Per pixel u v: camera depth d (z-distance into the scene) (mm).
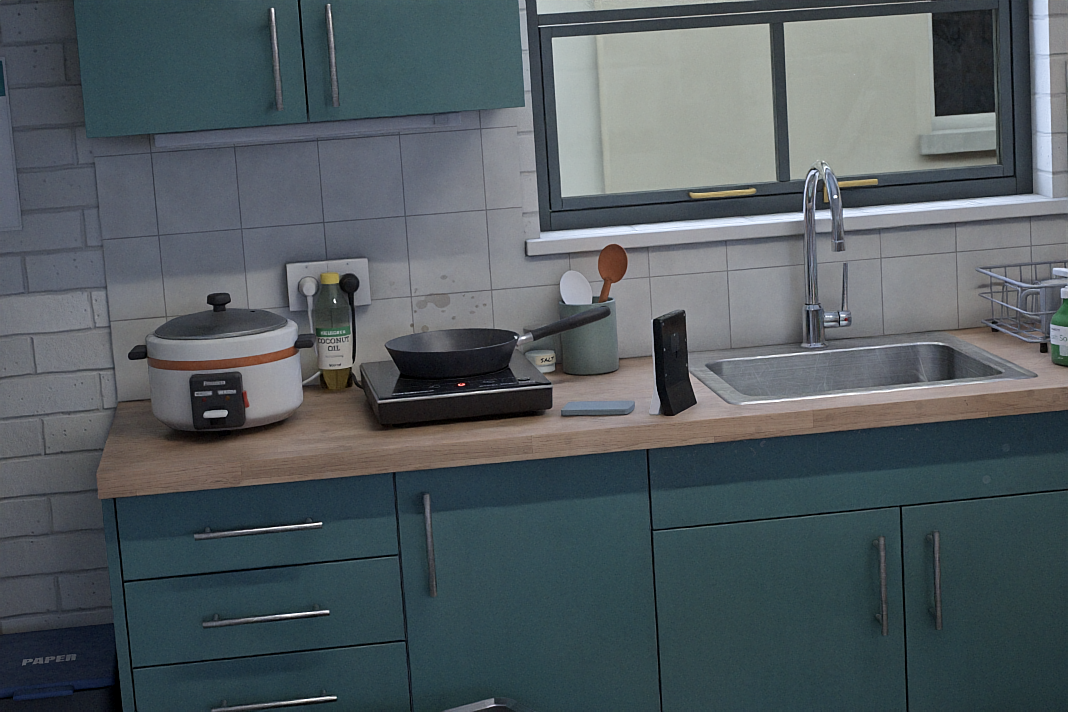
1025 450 3515
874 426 3429
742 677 3510
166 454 3381
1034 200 4040
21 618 3912
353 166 3856
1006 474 3517
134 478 3274
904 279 4037
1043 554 3550
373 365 3744
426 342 3750
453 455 3339
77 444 3875
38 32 3747
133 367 3858
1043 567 3554
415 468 3334
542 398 3483
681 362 3486
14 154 3772
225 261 3851
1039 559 3550
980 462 3508
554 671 3462
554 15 3975
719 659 3499
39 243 3807
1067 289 3618
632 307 3971
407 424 3498
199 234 3836
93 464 3885
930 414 3439
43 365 3843
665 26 4006
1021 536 3539
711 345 4004
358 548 3383
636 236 3933
